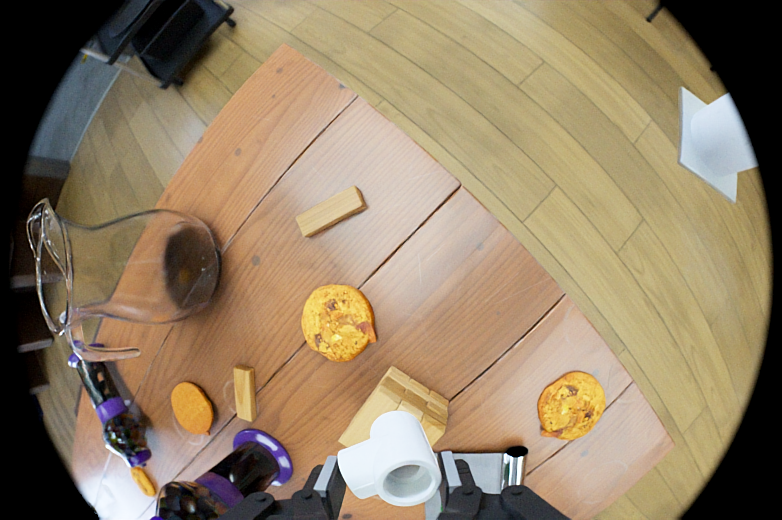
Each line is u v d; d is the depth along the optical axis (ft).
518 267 1.131
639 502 3.166
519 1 3.218
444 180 1.164
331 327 1.216
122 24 2.587
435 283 1.188
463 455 1.167
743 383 2.747
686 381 3.042
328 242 1.253
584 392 1.056
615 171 3.179
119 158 4.589
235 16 4.009
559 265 3.378
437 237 1.179
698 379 2.992
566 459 1.115
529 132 3.358
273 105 1.275
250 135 1.300
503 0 3.261
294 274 1.285
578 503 1.103
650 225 3.120
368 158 1.210
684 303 3.045
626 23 2.905
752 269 2.705
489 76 3.396
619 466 1.064
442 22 3.445
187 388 1.385
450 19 3.423
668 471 3.069
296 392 1.312
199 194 1.363
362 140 1.211
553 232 3.374
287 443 1.340
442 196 1.168
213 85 4.097
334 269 1.254
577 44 3.127
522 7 3.221
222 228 1.343
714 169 0.858
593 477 1.090
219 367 1.385
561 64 3.205
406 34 3.541
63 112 5.343
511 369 1.150
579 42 3.117
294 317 1.294
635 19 2.853
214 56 4.092
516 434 1.154
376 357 1.240
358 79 3.685
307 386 1.301
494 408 1.167
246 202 1.314
